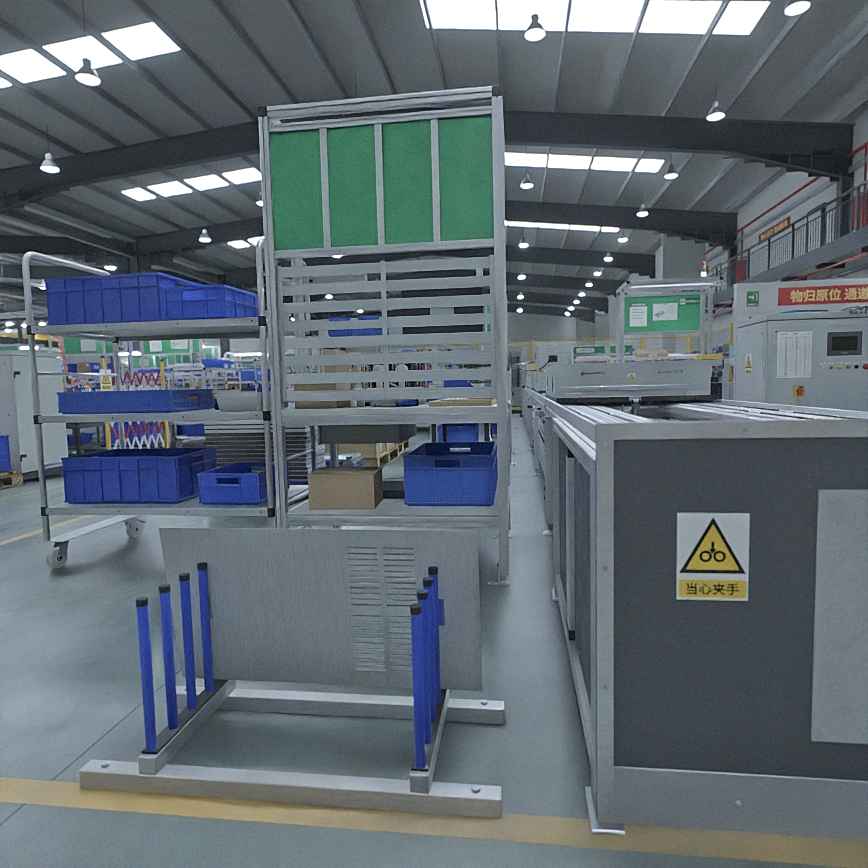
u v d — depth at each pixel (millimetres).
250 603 1489
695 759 1078
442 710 1391
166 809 1196
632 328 7620
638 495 1052
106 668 1814
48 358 5895
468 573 1395
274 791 1208
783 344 3855
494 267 2365
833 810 1052
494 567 2714
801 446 1010
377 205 2412
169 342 9660
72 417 2771
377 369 2943
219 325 2640
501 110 2310
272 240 2472
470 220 2376
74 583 2629
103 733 1469
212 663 1496
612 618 1075
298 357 2534
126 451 3266
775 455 1017
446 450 3209
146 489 2860
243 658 1529
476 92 2326
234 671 1542
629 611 1072
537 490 4607
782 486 1020
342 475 2612
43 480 2824
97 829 1147
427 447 3221
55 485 5430
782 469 1017
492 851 1070
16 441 5537
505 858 1054
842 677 1030
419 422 2455
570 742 1387
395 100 2370
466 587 1404
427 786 1163
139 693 1659
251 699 1549
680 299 7515
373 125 2395
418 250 2409
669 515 1048
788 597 1034
